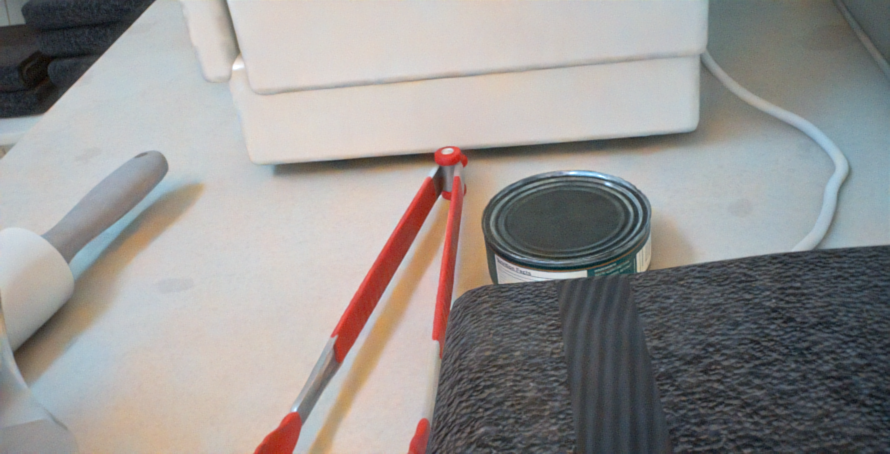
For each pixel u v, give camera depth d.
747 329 0.256
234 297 0.511
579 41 0.533
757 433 0.223
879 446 0.215
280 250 0.544
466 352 0.266
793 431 0.222
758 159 0.550
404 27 0.540
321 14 0.541
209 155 0.662
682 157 0.565
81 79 0.827
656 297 0.278
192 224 0.585
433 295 0.486
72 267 0.563
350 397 0.430
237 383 0.451
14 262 0.486
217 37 0.559
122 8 1.180
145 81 0.800
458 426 0.240
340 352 0.437
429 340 0.456
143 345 0.487
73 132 0.732
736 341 0.253
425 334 0.461
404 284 0.498
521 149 0.603
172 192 0.624
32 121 1.287
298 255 0.537
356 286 0.503
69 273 0.509
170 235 0.577
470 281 0.492
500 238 0.468
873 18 0.645
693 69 0.538
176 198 0.616
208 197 0.611
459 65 0.549
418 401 0.422
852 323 0.253
